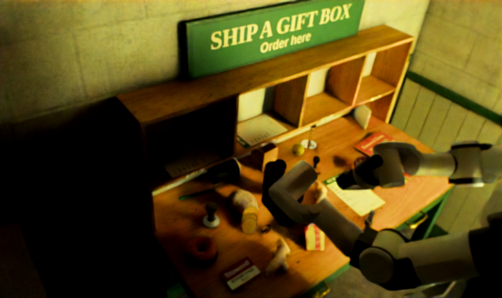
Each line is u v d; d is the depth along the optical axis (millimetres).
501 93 1825
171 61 1213
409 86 2204
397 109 2316
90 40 1026
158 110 1105
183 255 1266
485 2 1749
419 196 1570
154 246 1522
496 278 898
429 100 2133
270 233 1362
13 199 1129
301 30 1454
